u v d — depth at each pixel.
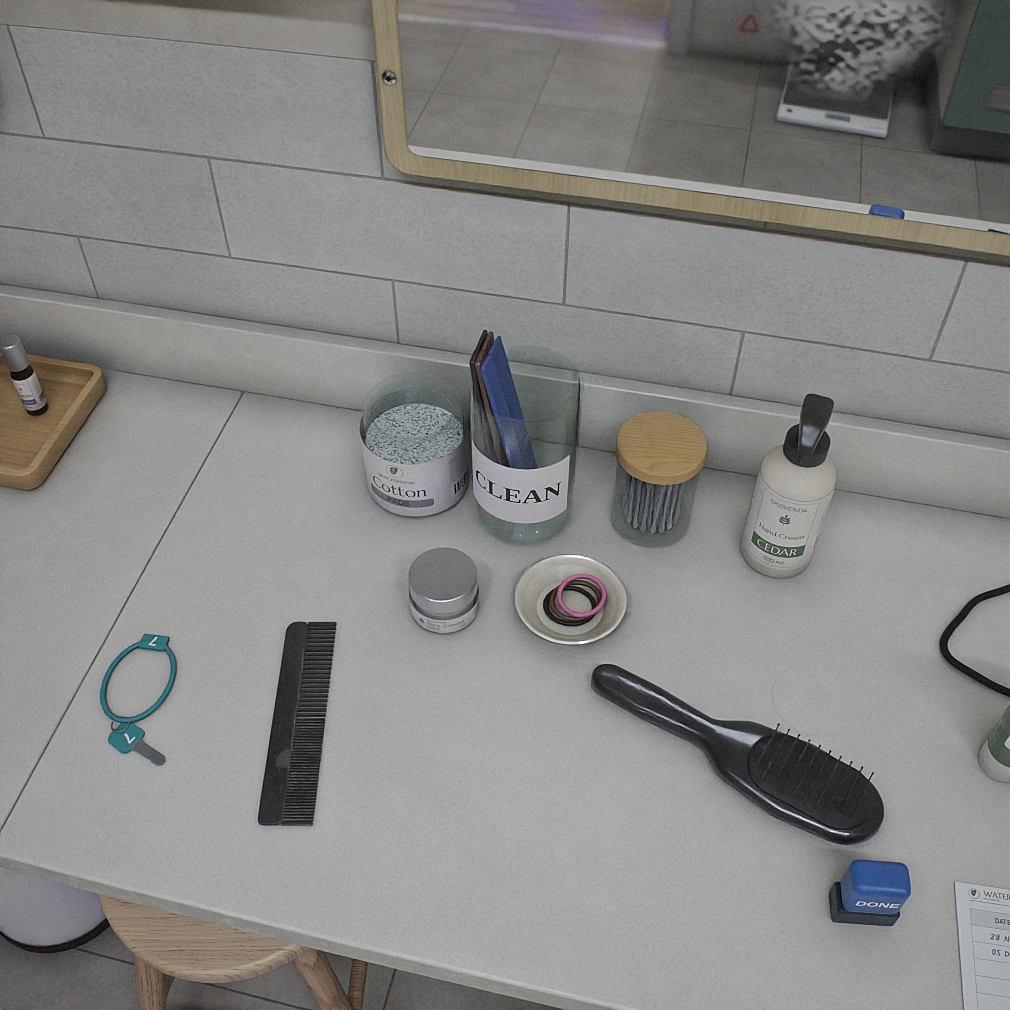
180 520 0.968
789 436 0.839
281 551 0.945
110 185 0.940
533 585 0.906
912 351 0.878
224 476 1.002
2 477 0.978
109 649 0.879
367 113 0.831
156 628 0.892
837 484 0.983
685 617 0.899
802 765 0.787
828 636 0.886
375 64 0.799
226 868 0.760
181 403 1.065
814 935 0.728
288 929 0.733
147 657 0.874
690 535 0.955
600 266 0.887
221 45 0.815
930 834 0.774
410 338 0.993
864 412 0.936
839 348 0.892
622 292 0.901
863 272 0.834
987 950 0.719
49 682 0.858
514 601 0.910
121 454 1.020
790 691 0.852
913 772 0.806
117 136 0.900
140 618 0.899
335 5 0.771
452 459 0.930
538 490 0.892
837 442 0.947
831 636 0.886
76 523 0.965
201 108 0.861
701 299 0.888
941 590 0.916
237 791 0.798
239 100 0.848
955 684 0.856
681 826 0.780
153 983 1.231
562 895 0.747
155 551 0.945
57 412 1.046
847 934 0.728
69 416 1.018
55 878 0.772
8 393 1.064
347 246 0.931
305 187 0.896
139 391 1.076
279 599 0.911
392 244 0.919
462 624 0.882
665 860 0.763
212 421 1.048
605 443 1.013
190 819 0.784
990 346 0.856
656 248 0.862
